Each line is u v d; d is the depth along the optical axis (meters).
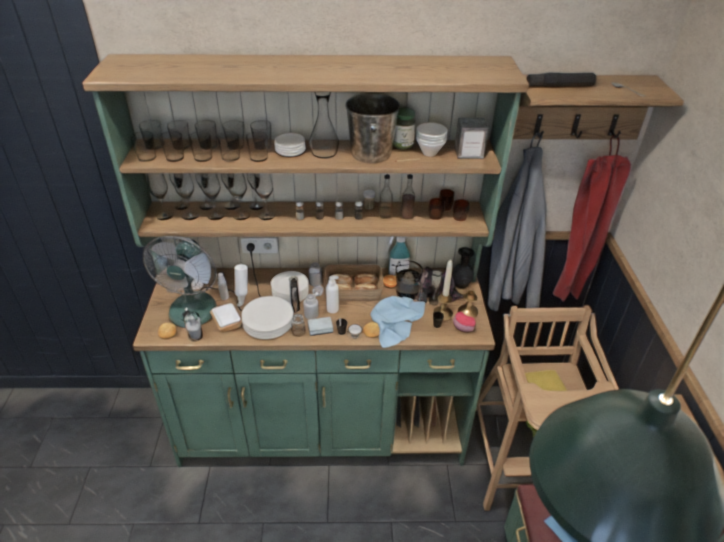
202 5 2.060
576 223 2.559
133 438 3.096
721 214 1.903
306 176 2.453
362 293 2.558
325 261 2.745
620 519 0.844
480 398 3.000
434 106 2.263
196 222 2.403
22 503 2.814
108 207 2.578
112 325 3.040
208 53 2.167
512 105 2.031
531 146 2.388
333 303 2.496
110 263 2.778
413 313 2.507
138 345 2.383
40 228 2.645
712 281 1.950
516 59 2.195
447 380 2.722
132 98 2.228
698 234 2.027
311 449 2.880
